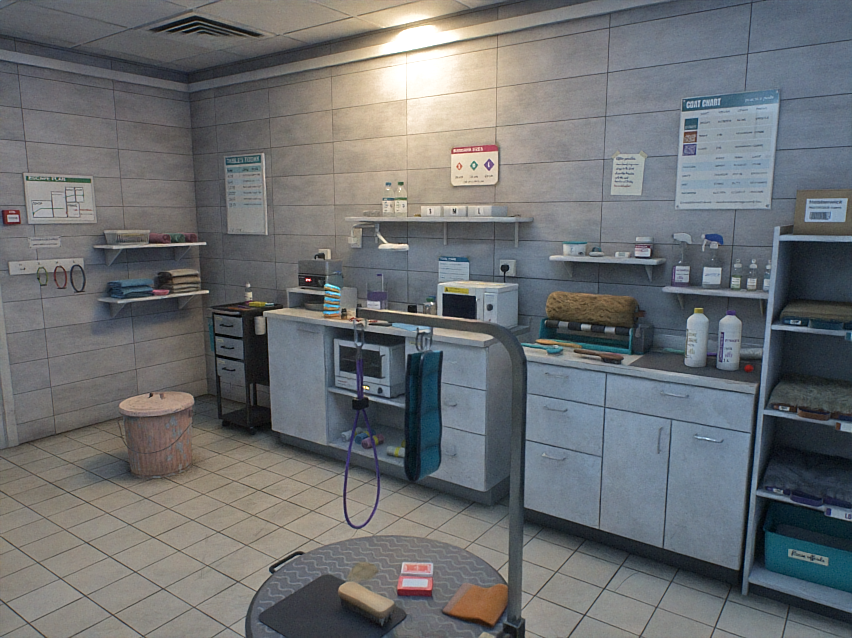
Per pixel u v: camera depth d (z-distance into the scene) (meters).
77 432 4.308
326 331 3.670
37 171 4.019
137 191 4.569
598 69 2.990
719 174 2.741
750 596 2.448
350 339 3.636
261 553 2.765
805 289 2.606
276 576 1.501
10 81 3.849
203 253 4.999
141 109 4.535
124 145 4.459
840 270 2.526
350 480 3.522
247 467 3.706
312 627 1.311
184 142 4.836
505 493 3.330
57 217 4.131
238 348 4.150
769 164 2.625
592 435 2.715
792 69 2.539
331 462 3.778
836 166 2.497
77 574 2.606
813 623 2.286
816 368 2.622
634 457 2.618
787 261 2.490
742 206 2.706
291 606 1.381
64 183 4.146
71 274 4.198
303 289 3.991
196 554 2.758
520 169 3.297
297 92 4.160
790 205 2.607
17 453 3.930
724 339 2.507
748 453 2.358
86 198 4.269
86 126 4.237
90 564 2.680
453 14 3.403
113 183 4.422
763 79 2.602
